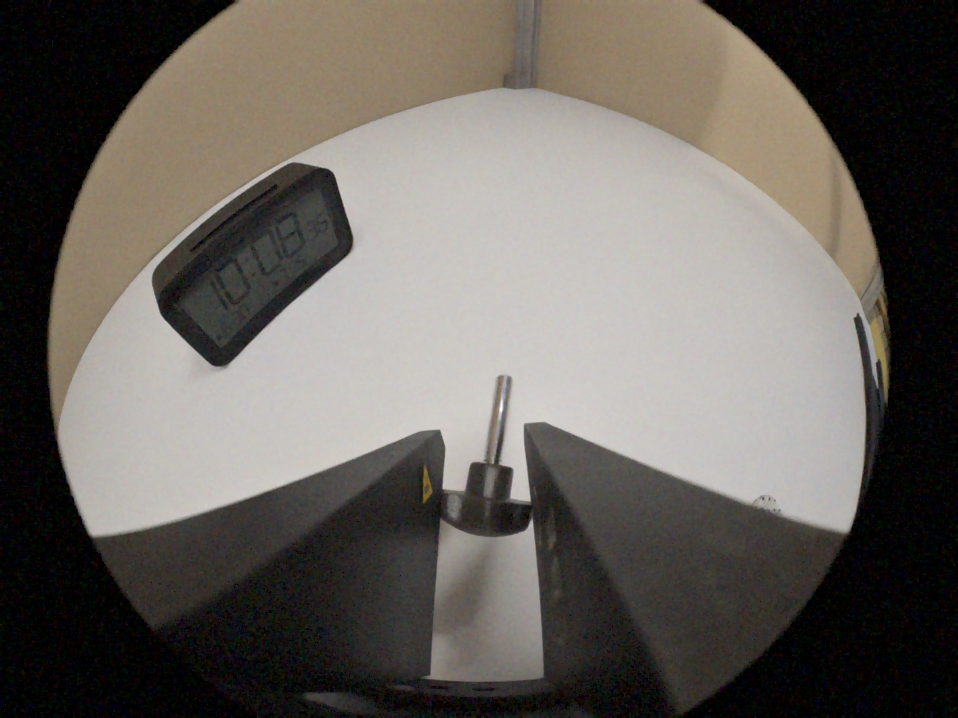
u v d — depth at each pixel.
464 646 0.090
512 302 0.184
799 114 0.154
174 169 0.202
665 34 0.264
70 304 0.119
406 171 0.279
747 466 0.125
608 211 0.244
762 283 0.208
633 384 0.155
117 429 0.127
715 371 0.158
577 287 0.192
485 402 0.151
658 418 0.144
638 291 0.192
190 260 0.109
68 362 0.131
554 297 0.187
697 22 0.176
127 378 0.152
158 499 0.109
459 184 0.261
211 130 0.213
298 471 0.130
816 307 0.200
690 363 0.162
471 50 0.410
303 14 0.172
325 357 0.164
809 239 0.300
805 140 0.191
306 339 0.170
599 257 0.209
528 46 0.448
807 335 0.176
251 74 0.199
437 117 0.387
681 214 0.255
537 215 0.234
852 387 0.141
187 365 0.160
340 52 0.265
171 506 0.109
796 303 0.198
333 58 0.266
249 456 0.132
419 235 0.219
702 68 0.276
